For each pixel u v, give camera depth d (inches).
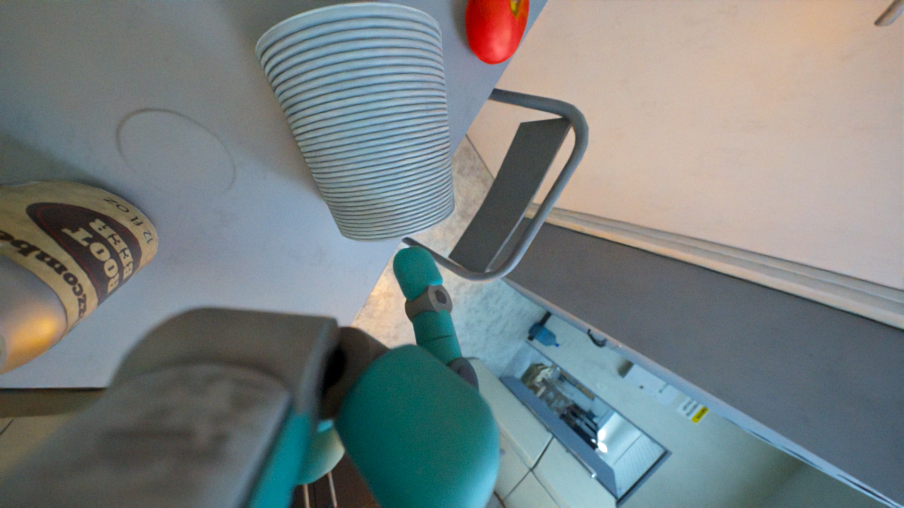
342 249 9.06
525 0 6.44
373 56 3.47
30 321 2.52
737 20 11.59
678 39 13.87
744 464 73.04
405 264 4.06
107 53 3.89
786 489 64.05
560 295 43.06
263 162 6.25
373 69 3.55
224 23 4.61
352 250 9.35
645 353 32.12
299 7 5.16
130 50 4.04
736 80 13.87
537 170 15.65
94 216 3.81
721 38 12.62
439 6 6.86
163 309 6.43
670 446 86.72
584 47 17.58
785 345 23.82
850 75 10.54
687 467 81.82
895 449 17.19
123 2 3.72
